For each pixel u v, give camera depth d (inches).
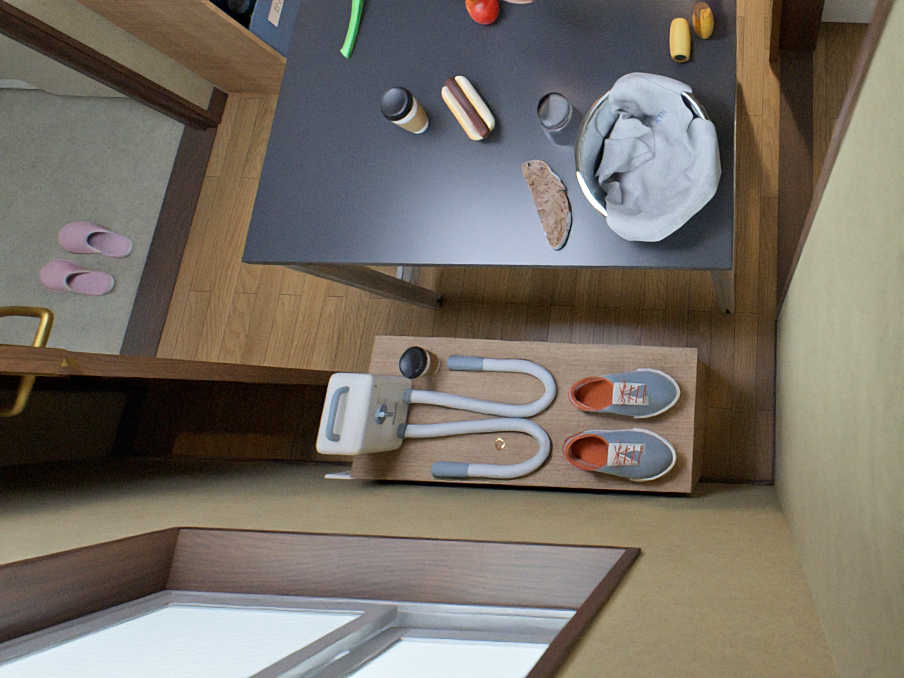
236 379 55.95
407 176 53.01
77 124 87.84
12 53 75.57
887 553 15.30
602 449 59.60
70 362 41.94
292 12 82.56
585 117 50.49
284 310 80.78
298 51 56.21
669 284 81.40
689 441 60.79
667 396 59.73
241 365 56.46
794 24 84.20
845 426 22.26
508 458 60.47
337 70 55.69
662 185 52.39
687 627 26.26
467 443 60.85
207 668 28.07
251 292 81.42
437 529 42.65
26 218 84.25
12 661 27.80
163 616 33.97
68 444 69.35
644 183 52.20
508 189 52.66
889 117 16.39
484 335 79.80
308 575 37.48
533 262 50.99
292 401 77.79
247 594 37.08
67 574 31.89
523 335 79.77
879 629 15.96
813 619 27.90
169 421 77.24
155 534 36.64
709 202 52.26
